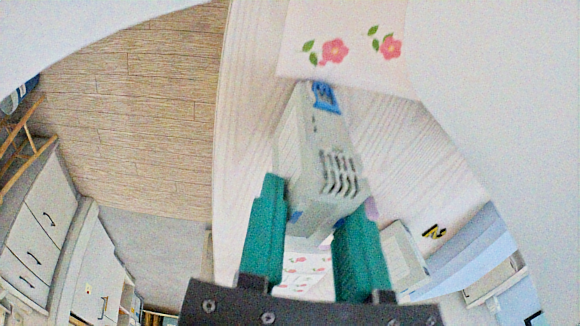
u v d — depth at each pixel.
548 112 0.057
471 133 0.114
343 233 0.137
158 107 1.044
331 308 0.075
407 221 0.327
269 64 0.169
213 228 0.293
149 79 0.947
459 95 0.114
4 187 0.597
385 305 0.080
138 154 1.202
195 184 1.391
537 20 0.054
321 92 0.170
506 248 0.347
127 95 0.974
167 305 2.998
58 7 0.112
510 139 0.080
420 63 0.149
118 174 1.277
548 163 0.059
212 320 0.061
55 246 0.964
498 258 0.379
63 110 0.935
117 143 1.135
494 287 1.224
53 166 0.985
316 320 0.070
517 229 0.087
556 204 0.056
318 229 0.142
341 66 0.175
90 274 1.270
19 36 0.109
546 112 0.058
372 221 0.132
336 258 0.134
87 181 1.283
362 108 0.201
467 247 0.350
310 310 0.073
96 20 0.133
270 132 0.208
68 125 0.999
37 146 0.950
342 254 0.129
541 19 0.052
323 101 0.171
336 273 0.126
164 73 0.943
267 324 0.065
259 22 0.148
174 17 0.796
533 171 0.068
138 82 0.945
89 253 1.300
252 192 0.253
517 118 0.074
